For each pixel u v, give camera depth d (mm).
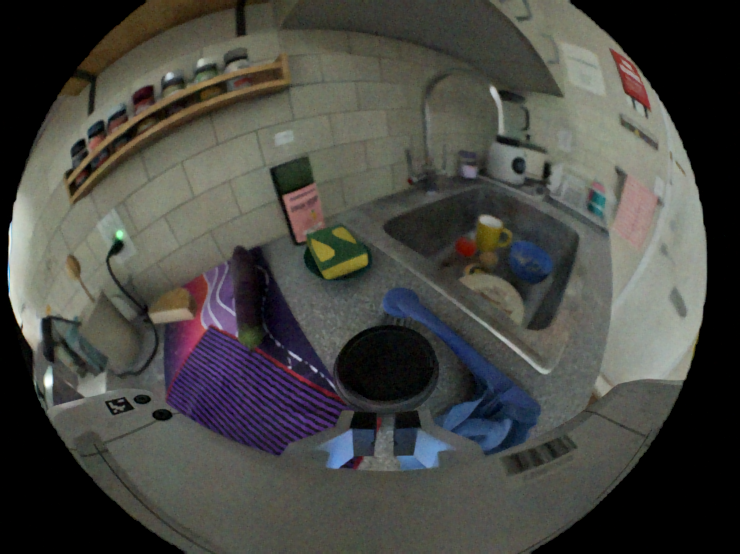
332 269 287
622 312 426
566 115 394
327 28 205
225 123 259
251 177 351
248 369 213
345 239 319
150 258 289
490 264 514
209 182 306
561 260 415
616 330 463
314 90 305
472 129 590
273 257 394
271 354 232
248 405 175
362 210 491
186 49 101
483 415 136
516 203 507
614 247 450
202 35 95
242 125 281
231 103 232
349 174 466
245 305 245
